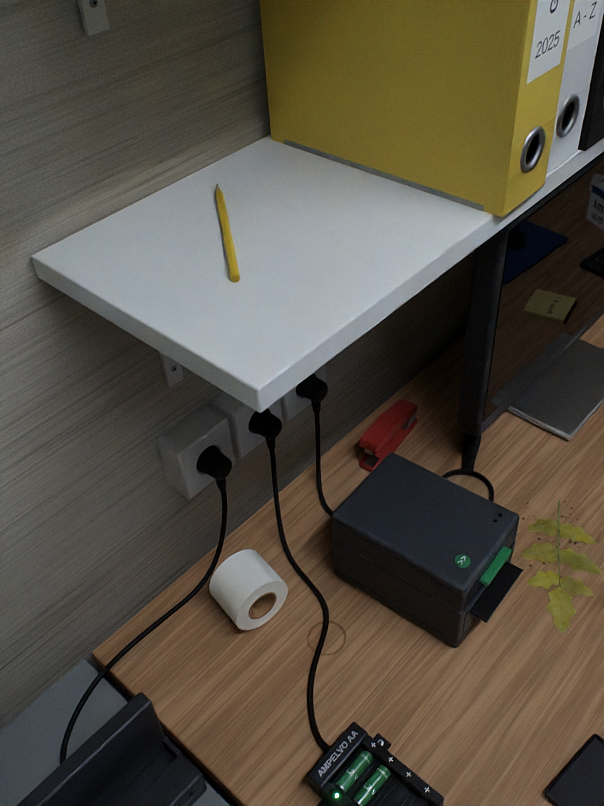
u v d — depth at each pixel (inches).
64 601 37.49
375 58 27.67
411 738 35.32
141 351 34.10
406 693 36.88
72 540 36.04
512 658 37.87
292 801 33.64
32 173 26.61
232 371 22.38
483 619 36.77
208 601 41.22
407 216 28.15
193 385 37.69
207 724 36.35
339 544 39.55
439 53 25.86
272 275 25.87
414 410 48.85
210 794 34.06
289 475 48.19
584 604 39.79
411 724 35.79
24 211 27.00
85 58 26.24
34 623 36.57
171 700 37.31
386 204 28.87
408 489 39.25
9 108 25.04
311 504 45.64
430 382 52.82
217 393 39.35
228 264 26.18
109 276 26.41
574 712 35.76
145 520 39.45
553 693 36.47
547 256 39.85
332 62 29.05
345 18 27.61
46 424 31.87
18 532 33.30
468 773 34.07
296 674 37.91
